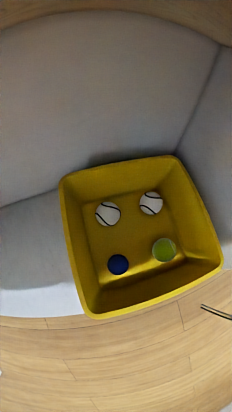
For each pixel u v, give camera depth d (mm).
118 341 332
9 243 361
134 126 282
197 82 171
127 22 57
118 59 126
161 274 341
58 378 229
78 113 215
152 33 76
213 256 257
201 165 308
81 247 296
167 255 308
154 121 277
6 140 200
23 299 302
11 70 82
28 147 244
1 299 289
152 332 345
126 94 199
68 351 301
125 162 308
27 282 324
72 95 175
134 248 374
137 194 433
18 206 408
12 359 229
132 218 404
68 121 225
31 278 330
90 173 302
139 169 338
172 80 173
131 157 392
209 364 249
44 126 214
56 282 332
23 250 357
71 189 326
